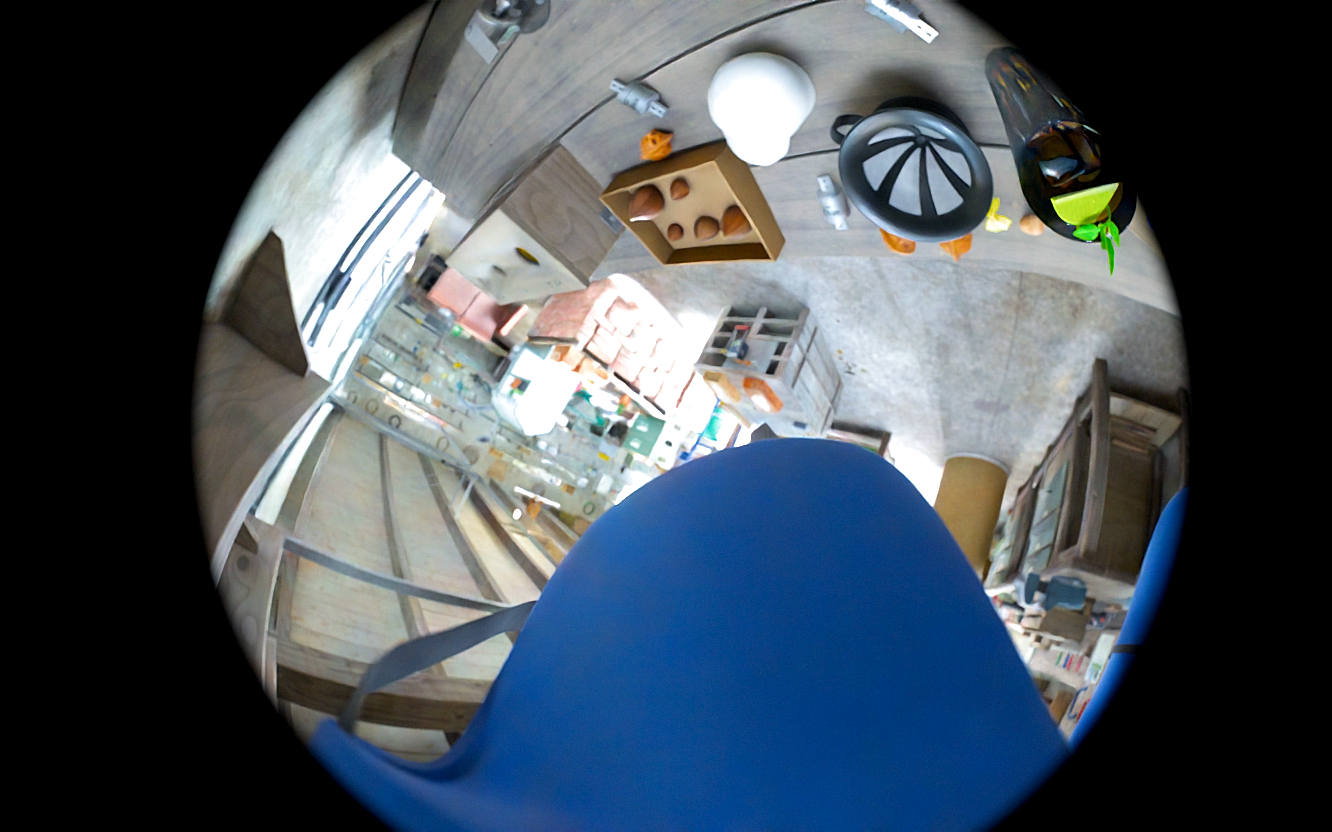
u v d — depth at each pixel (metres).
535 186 0.385
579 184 0.428
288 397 0.244
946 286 1.167
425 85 0.288
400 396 5.312
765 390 1.797
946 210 0.207
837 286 1.534
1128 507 0.792
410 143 0.438
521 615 0.062
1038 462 1.741
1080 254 0.183
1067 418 1.261
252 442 0.130
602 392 3.353
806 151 0.282
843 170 0.214
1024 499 1.888
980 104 0.142
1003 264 0.263
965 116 0.161
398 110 0.357
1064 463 1.121
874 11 0.109
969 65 0.117
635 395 2.835
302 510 1.571
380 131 0.363
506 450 7.360
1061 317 0.881
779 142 0.252
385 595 1.805
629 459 9.417
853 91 0.198
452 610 2.237
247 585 0.212
